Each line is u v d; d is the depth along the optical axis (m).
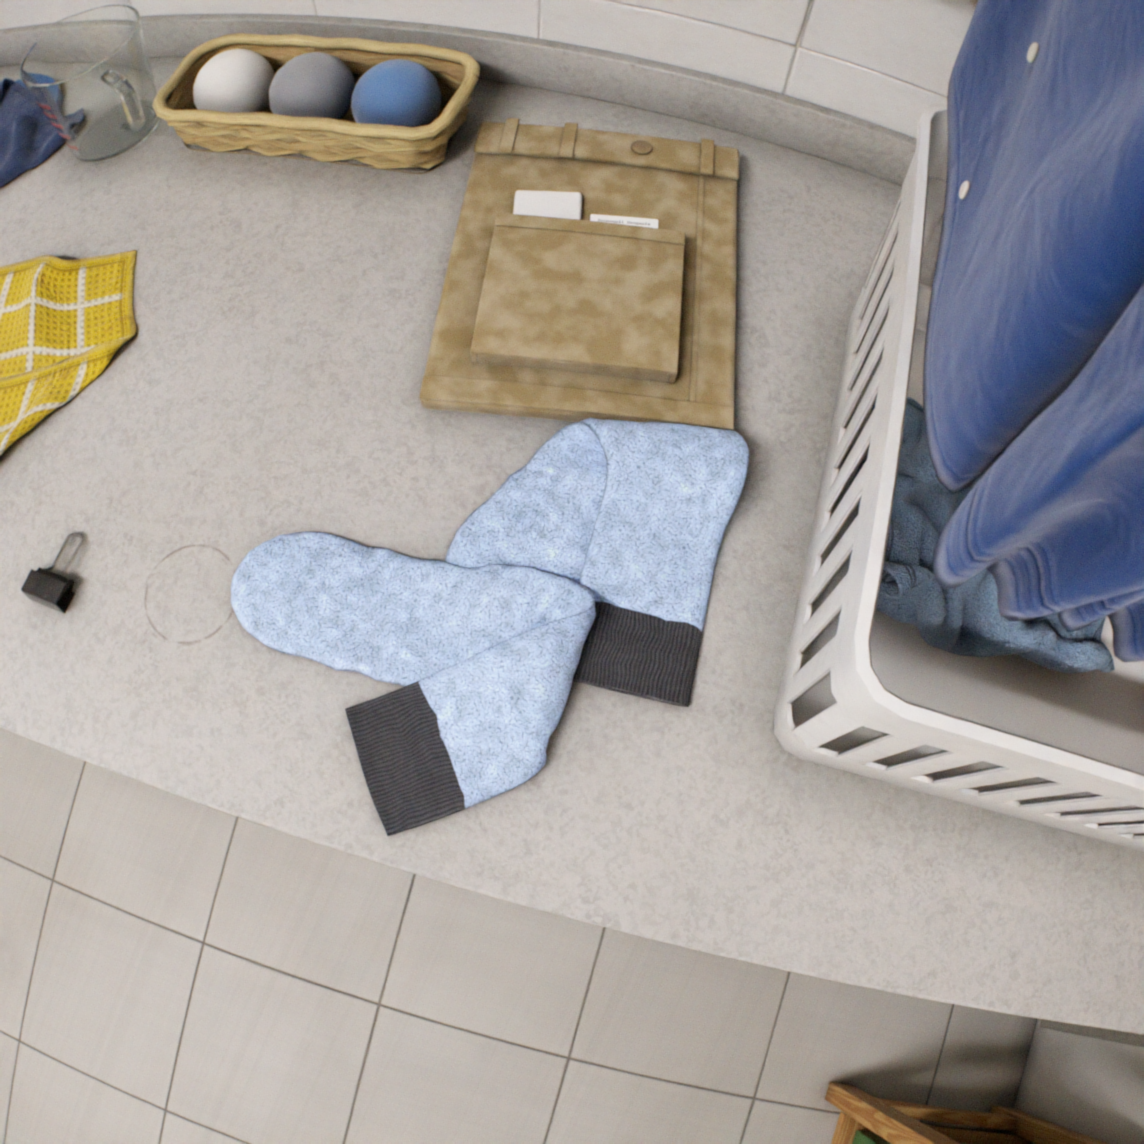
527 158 0.608
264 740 0.519
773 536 0.569
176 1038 1.289
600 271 0.570
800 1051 1.358
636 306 0.565
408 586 0.536
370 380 0.574
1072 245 0.200
